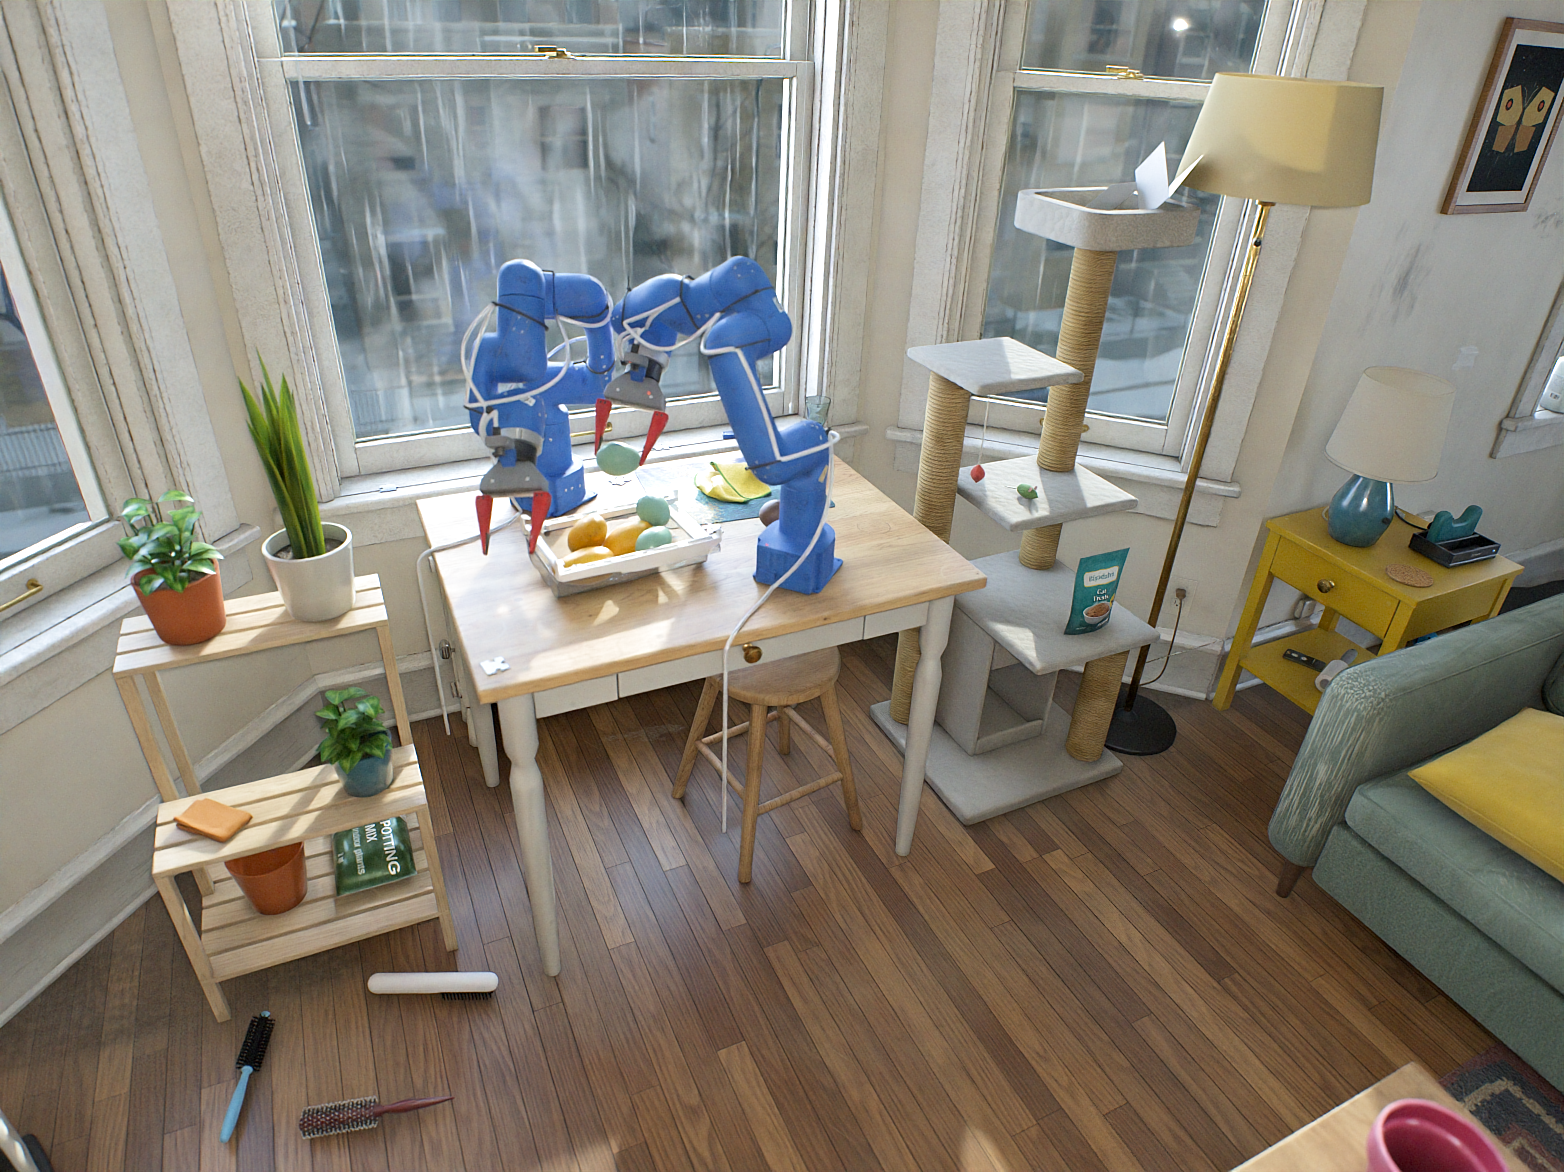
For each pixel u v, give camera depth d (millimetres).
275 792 1719
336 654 2352
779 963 1918
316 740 2392
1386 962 1956
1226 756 2505
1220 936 2005
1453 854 1660
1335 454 2203
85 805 1825
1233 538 2482
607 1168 1562
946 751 2428
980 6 2087
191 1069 1672
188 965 1855
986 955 1950
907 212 2373
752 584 1727
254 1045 1679
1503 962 1617
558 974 1877
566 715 2560
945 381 2036
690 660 1643
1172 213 1857
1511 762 1658
